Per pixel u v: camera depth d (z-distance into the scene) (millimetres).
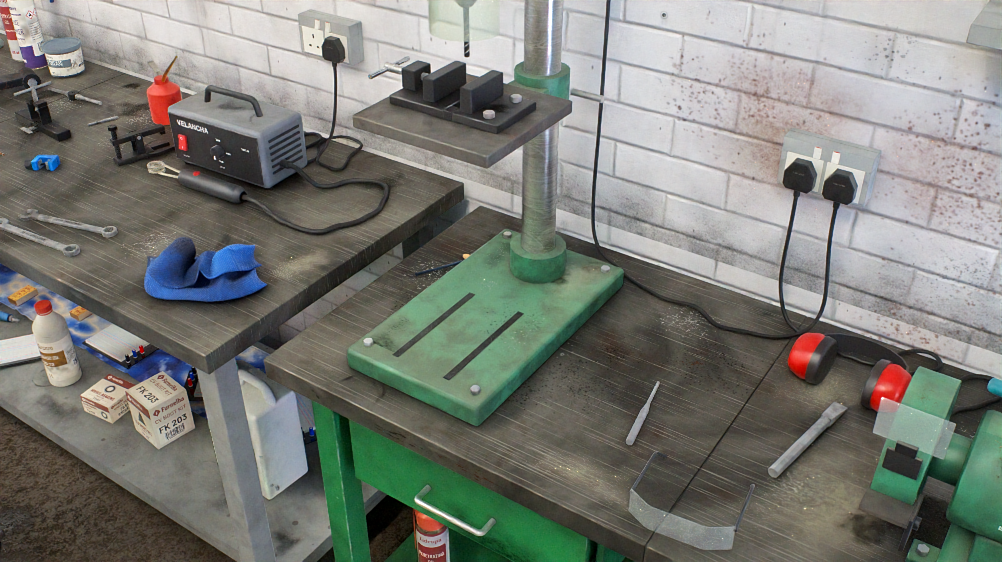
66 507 2429
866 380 1449
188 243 1682
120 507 2432
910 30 1398
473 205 2071
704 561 1242
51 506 2432
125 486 2260
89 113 2310
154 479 2240
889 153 1502
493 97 1374
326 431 1669
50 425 2391
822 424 1434
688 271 1831
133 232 1847
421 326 1597
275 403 2088
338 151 2133
